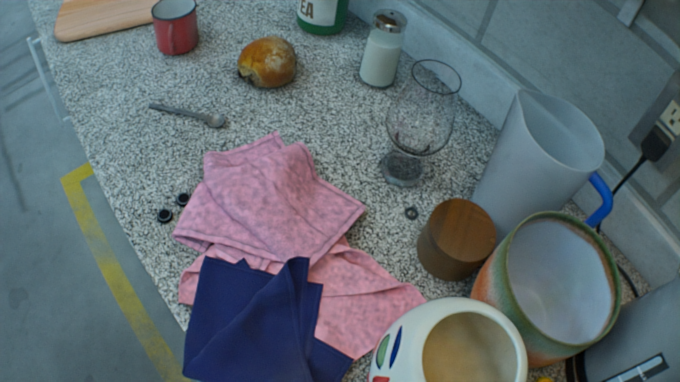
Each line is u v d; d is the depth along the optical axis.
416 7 0.752
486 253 0.514
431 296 0.543
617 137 0.558
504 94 0.676
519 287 0.553
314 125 0.675
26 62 1.942
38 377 1.141
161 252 0.529
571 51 0.555
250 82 0.697
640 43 0.456
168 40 0.700
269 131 0.658
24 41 2.043
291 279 0.487
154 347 1.289
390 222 0.596
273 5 0.849
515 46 0.633
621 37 0.476
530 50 0.614
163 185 0.583
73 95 0.657
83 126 0.623
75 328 1.268
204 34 0.774
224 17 0.810
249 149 0.629
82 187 1.572
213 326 0.478
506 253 0.427
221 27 0.791
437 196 0.630
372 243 0.575
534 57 0.615
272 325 0.482
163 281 0.508
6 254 1.356
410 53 0.800
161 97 0.673
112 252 1.446
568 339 0.477
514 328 0.366
